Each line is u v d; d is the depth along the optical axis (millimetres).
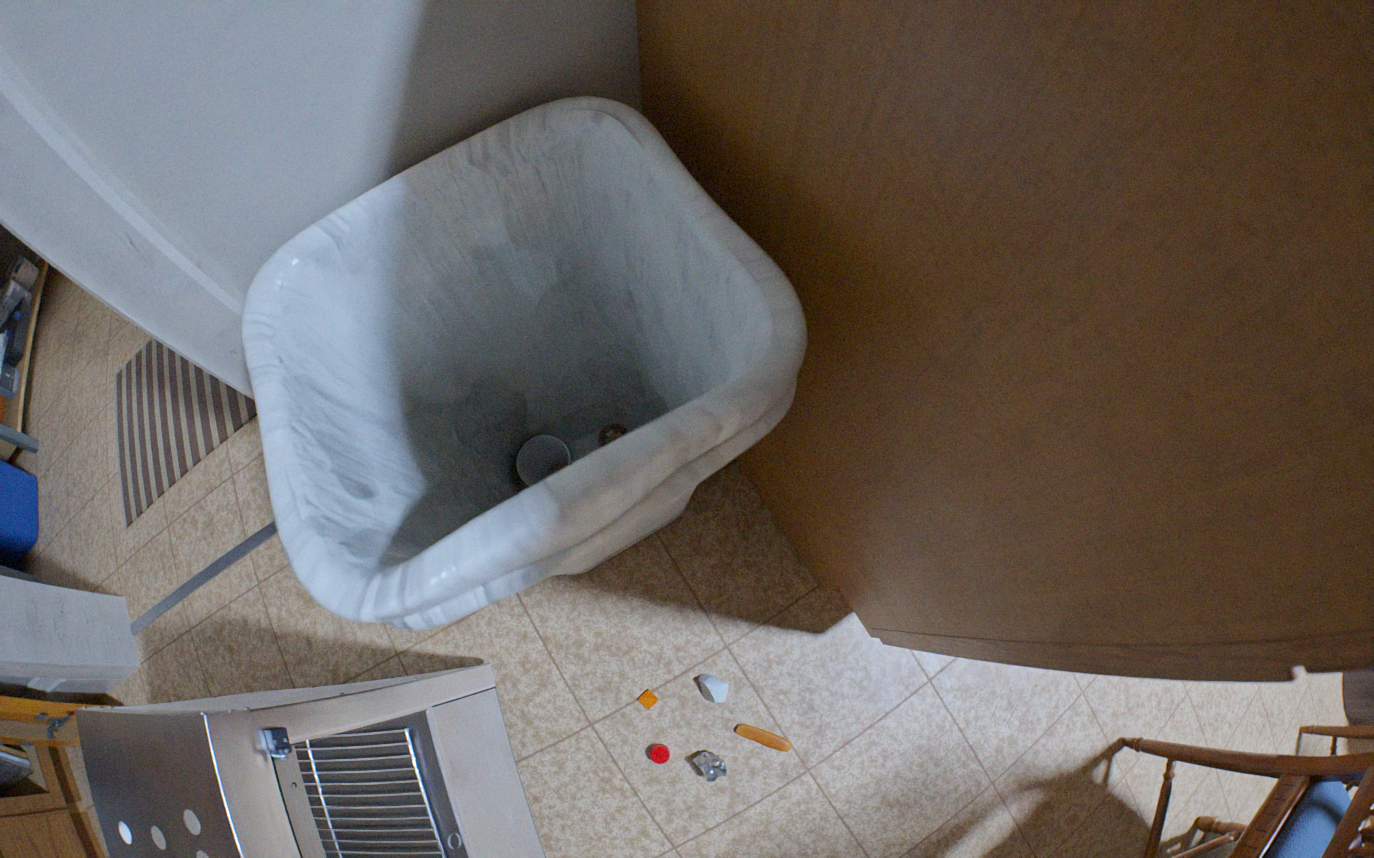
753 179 363
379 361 447
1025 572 294
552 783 687
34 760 421
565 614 781
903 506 415
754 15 250
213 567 771
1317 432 91
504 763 647
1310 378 90
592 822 666
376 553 296
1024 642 325
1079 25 111
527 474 771
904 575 478
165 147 213
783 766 702
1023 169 169
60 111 131
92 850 441
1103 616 234
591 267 526
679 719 729
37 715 382
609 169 394
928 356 293
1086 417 200
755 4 242
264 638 737
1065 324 189
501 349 574
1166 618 186
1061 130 143
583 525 284
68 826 391
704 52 315
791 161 309
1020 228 187
